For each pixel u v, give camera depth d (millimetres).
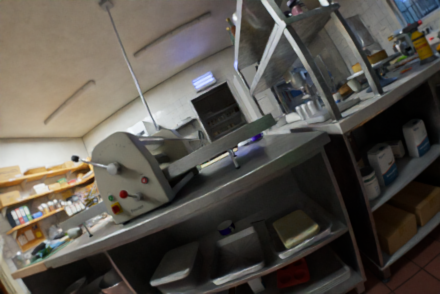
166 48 2488
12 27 842
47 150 2549
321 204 779
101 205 714
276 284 773
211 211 1124
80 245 618
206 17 2137
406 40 1630
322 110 817
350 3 2307
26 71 1275
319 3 2938
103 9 1245
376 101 509
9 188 1638
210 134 4940
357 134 1089
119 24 1573
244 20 873
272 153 632
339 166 650
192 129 3502
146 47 2181
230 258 760
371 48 2264
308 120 815
